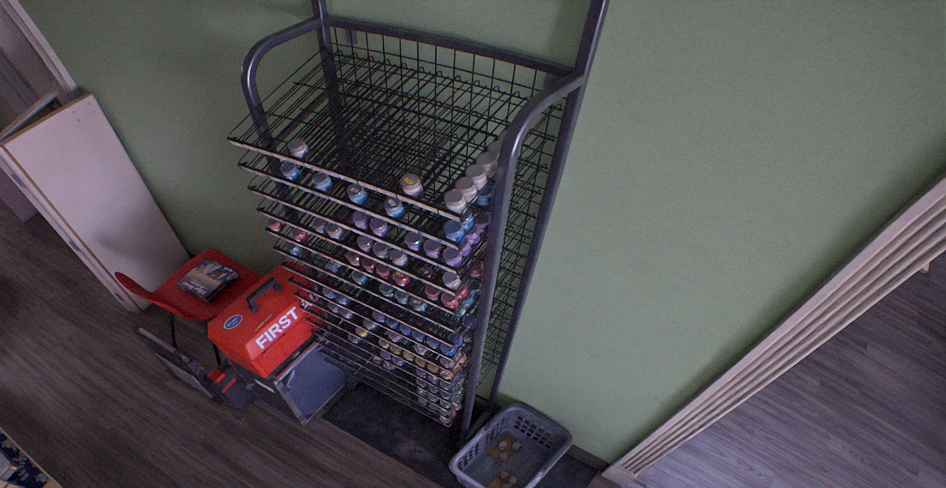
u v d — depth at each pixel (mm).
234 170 1659
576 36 699
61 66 1531
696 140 764
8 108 2120
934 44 484
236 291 2108
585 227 1101
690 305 1127
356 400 2355
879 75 527
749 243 889
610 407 1733
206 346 2500
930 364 2483
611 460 2087
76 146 1676
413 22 815
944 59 489
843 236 751
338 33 916
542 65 756
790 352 1041
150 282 2526
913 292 2731
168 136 1657
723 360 1218
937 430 2294
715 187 827
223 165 1664
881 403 2364
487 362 1767
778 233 830
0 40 1900
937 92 512
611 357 1484
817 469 2204
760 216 823
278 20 945
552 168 961
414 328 1273
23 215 2979
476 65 850
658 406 1562
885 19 487
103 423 2314
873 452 2240
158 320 2579
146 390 2392
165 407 2350
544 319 1507
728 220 873
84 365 2462
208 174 1776
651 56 668
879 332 2573
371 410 2333
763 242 867
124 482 2184
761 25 548
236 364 1939
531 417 2085
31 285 2735
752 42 571
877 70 524
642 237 1035
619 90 756
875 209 674
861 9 489
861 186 658
